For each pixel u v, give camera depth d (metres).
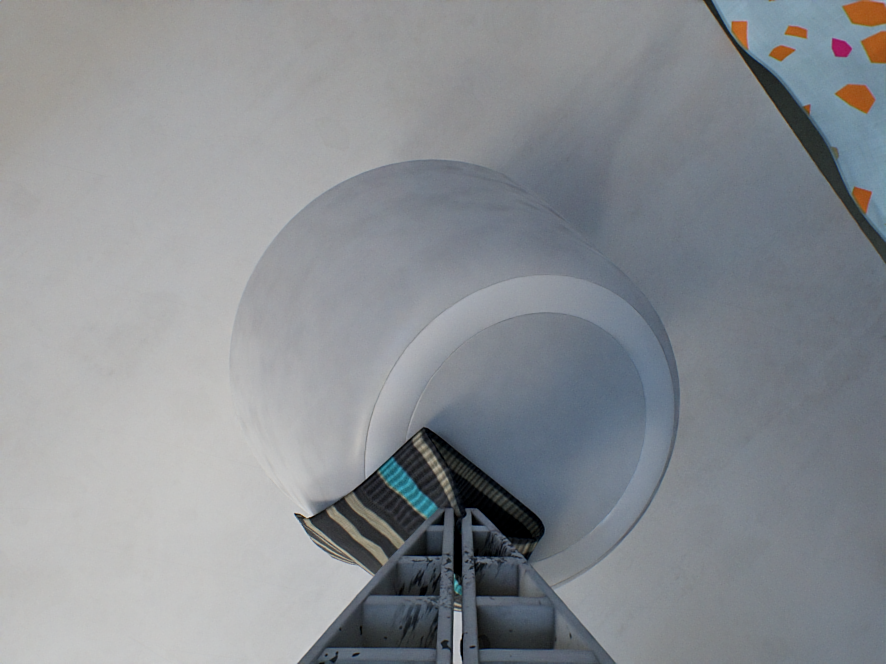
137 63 0.506
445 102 0.529
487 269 0.172
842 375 0.574
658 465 0.207
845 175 0.558
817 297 0.568
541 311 0.178
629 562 0.567
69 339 0.514
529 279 0.174
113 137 0.508
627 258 0.550
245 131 0.516
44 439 0.517
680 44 0.543
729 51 0.547
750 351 0.565
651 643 0.574
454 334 0.169
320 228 0.227
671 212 0.551
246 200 0.520
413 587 0.129
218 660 0.541
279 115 0.518
